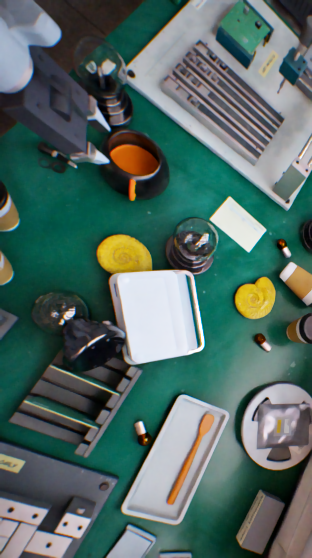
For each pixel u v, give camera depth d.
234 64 0.713
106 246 0.560
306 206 0.789
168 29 0.649
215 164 0.687
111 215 0.585
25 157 0.533
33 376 0.514
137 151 0.605
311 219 0.769
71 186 0.560
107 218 0.582
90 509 0.497
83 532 0.467
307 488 0.643
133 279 0.530
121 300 0.522
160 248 0.621
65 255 0.548
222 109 0.668
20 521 0.444
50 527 0.465
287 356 0.731
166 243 0.609
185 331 0.575
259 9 0.755
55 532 0.451
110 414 0.501
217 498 0.633
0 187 0.434
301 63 0.634
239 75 0.693
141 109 0.625
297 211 0.775
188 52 0.645
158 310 0.551
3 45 0.332
